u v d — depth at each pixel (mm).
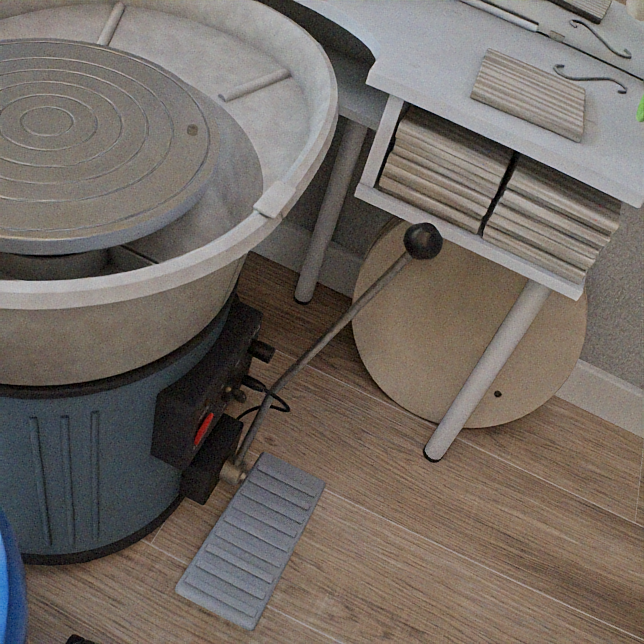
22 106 607
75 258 643
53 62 664
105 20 797
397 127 763
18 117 596
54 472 673
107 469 702
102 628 820
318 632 880
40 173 555
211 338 693
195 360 682
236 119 731
